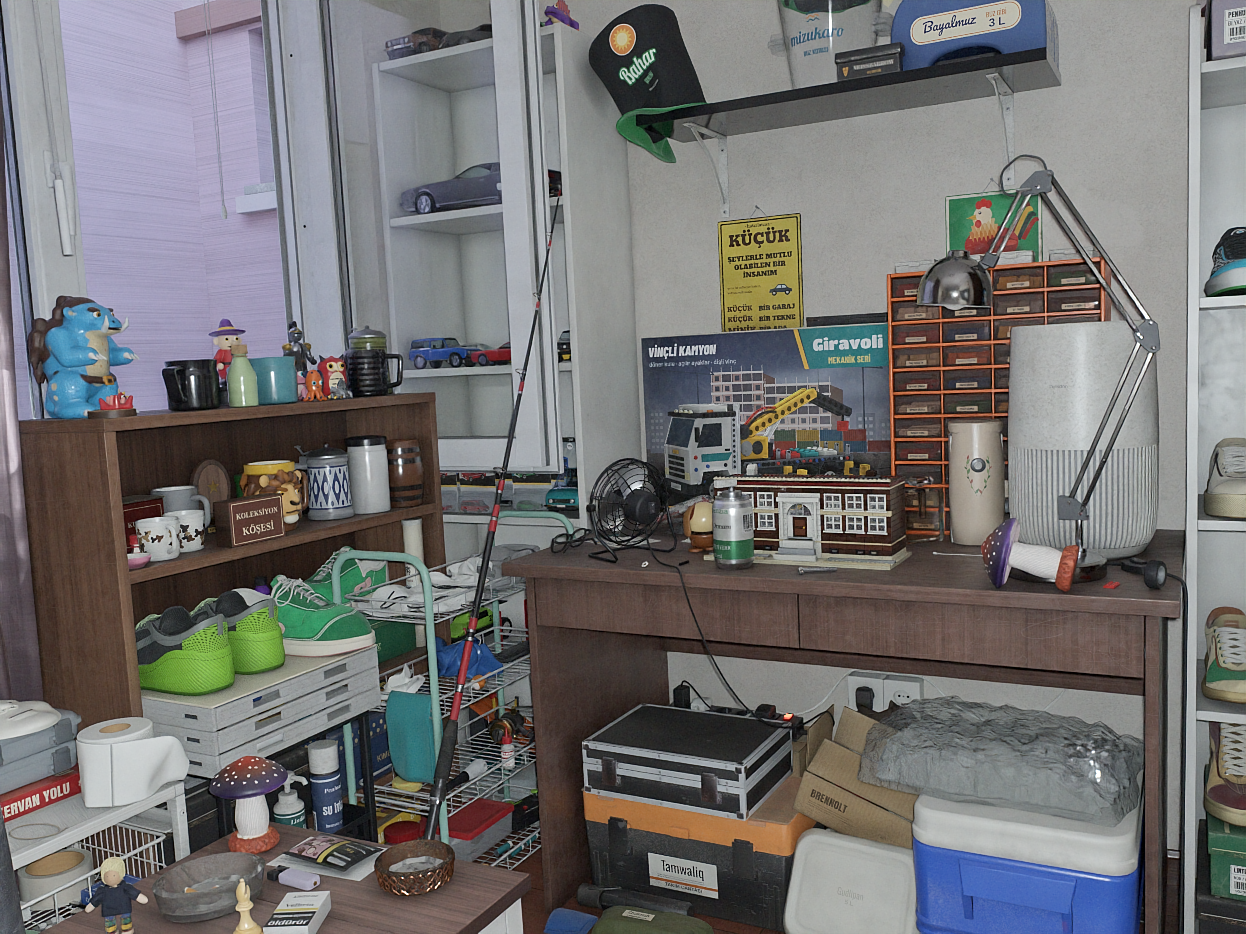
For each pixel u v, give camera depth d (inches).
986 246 87.25
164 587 79.36
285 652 75.03
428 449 92.23
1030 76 79.90
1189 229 68.55
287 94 102.12
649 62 88.96
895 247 90.82
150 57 161.74
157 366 163.18
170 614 68.29
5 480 67.92
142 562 66.99
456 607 81.07
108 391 70.85
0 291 67.51
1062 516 68.34
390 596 83.50
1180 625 83.92
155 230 162.71
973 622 67.72
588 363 94.71
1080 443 70.42
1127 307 83.10
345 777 83.29
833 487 75.64
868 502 74.47
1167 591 62.98
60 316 68.75
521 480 102.56
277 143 105.23
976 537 79.54
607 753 86.19
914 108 88.81
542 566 80.53
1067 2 82.63
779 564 76.52
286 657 74.49
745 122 91.05
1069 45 82.91
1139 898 70.05
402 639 90.96
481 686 84.50
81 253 81.39
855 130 91.26
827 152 92.59
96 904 53.08
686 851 84.45
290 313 106.88
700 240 98.99
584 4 101.75
